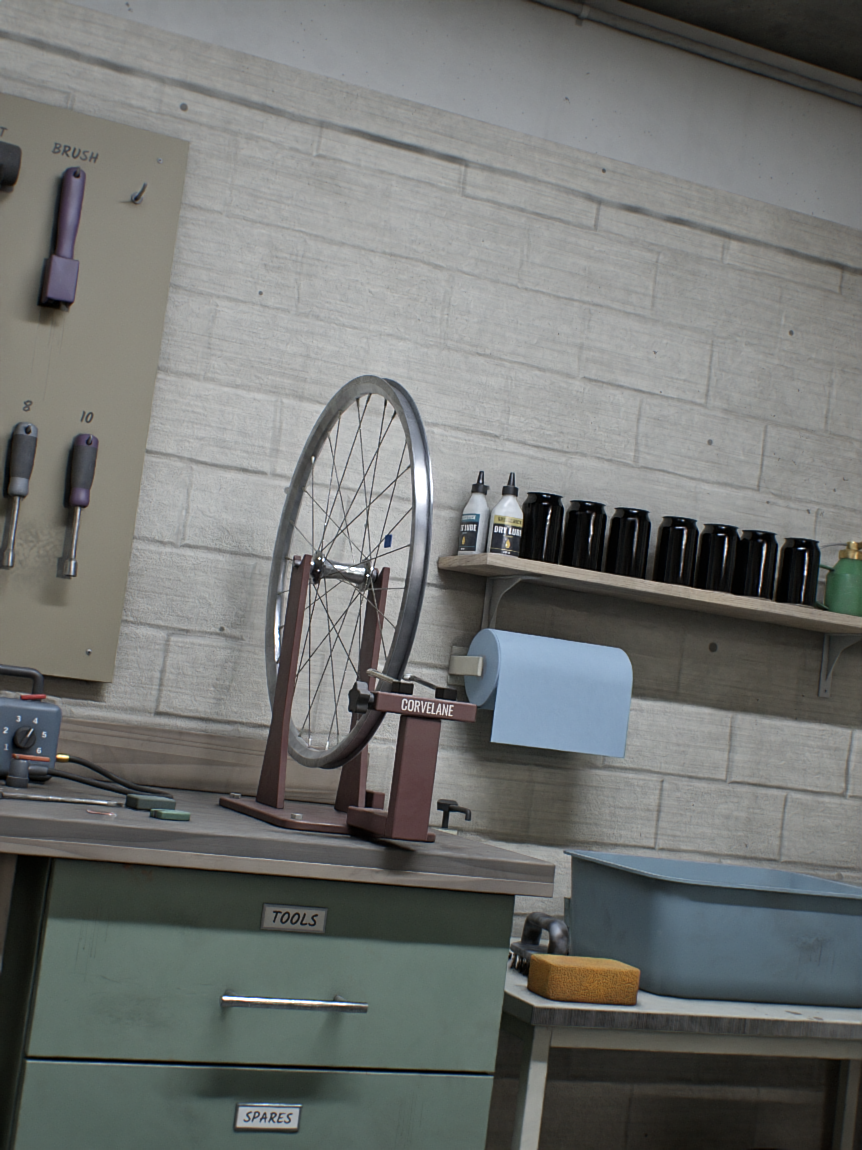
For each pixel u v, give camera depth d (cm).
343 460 252.5
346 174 253.9
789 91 287.4
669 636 275.0
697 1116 274.9
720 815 278.1
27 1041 171.6
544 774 265.0
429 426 258.4
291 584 215.0
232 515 245.3
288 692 210.4
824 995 228.6
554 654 250.9
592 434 270.1
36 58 235.3
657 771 273.4
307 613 249.6
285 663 212.4
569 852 240.5
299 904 182.9
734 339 281.6
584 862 238.6
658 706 273.8
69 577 232.3
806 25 274.3
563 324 268.4
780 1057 281.8
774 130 285.9
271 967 181.4
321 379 251.4
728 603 258.4
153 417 240.8
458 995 190.3
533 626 264.9
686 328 277.8
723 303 280.9
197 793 234.8
